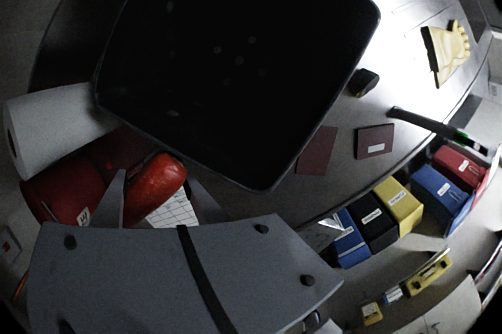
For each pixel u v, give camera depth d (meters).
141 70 0.159
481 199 0.387
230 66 0.247
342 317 0.712
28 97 0.083
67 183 0.241
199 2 0.158
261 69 0.250
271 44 0.229
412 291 0.429
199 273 0.052
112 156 0.330
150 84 0.186
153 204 0.132
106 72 0.113
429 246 0.644
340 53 0.116
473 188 0.422
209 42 0.232
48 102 0.111
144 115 0.143
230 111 0.237
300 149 0.120
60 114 0.130
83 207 0.268
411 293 0.423
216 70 0.250
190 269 0.053
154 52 0.158
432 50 0.178
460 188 0.584
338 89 0.101
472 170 0.486
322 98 0.118
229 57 0.241
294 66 0.202
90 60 0.215
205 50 0.238
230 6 0.187
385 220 0.935
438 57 0.174
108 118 0.231
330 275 0.062
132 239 0.055
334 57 0.123
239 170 0.152
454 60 0.170
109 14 0.161
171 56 0.190
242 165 0.161
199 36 0.208
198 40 0.213
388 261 0.850
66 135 0.145
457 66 0.175
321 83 0.129
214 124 0.193
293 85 0.182
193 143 0.149
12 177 0.141
